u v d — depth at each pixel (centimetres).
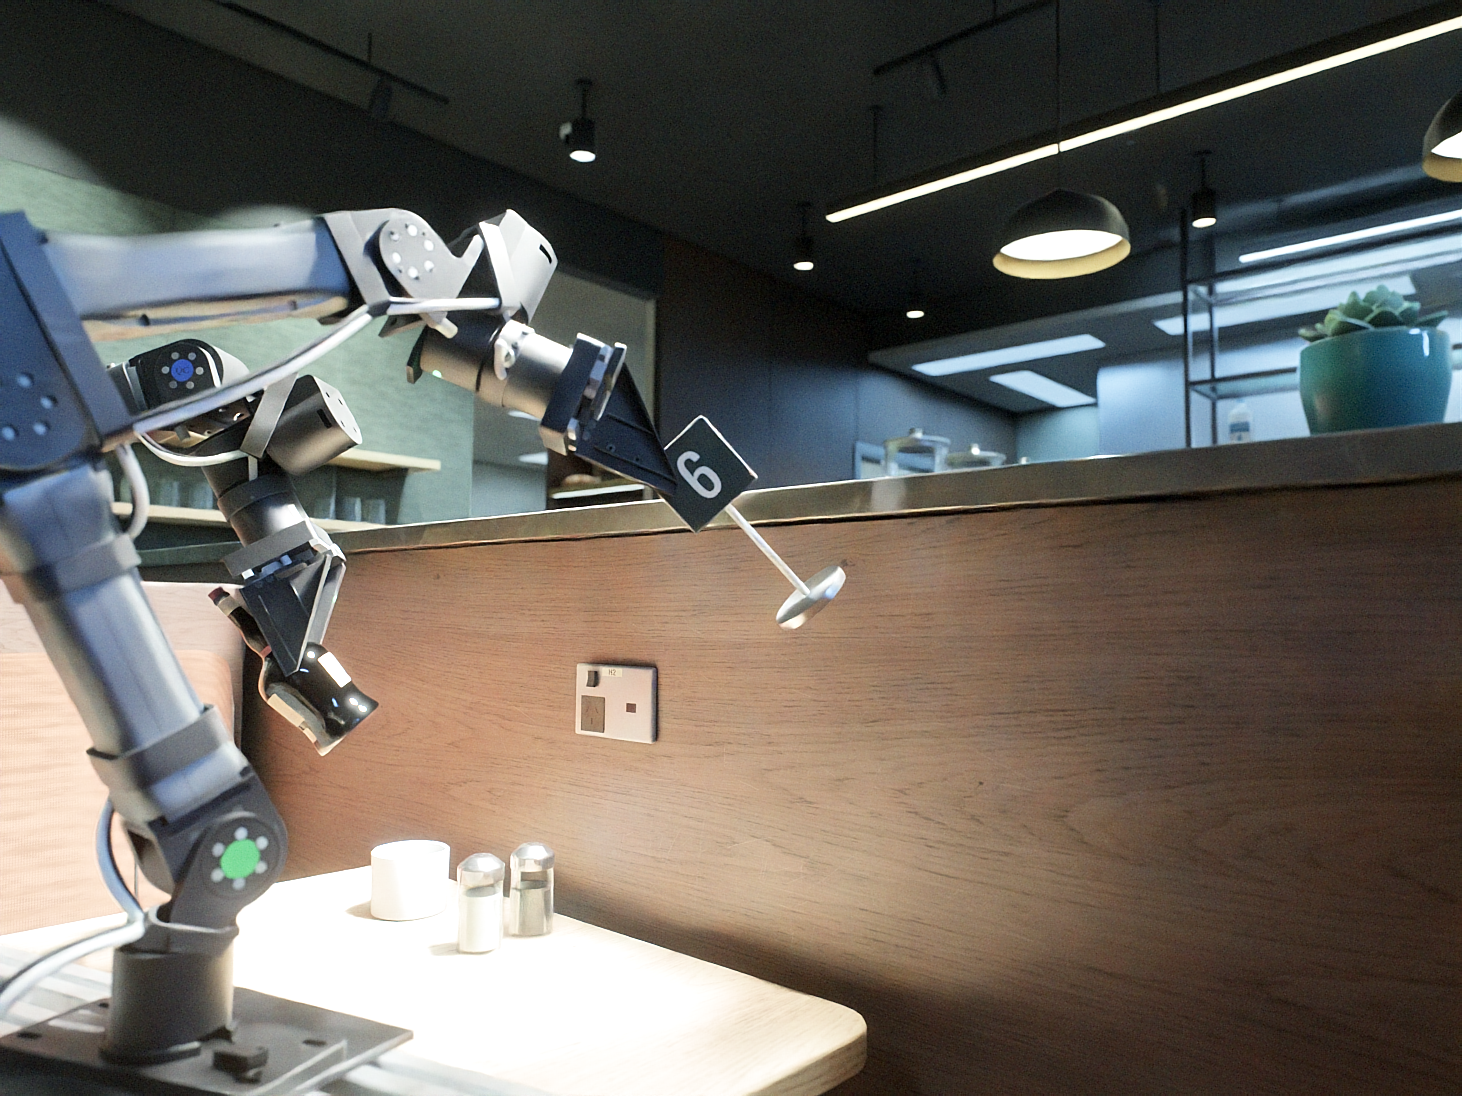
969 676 77.0
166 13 332.0
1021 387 715.8
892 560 82.2
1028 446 798.9
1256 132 404.9
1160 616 67.9
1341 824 60.2
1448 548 57.5
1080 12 326.2
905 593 81.2
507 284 71.5
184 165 343.3
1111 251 267.2
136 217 331.4
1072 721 71.5
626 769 101.6
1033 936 72.4
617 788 102.3
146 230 333.6
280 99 369.1
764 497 88.4
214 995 56.0
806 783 86.6
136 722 53.8
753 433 563.1
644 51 351.4
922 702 79.6
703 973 84.3
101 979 70.4
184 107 344.0
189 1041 54.8
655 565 100.6
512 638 115.5
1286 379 569.5
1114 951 68.6
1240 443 62.9
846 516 82.6
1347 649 60.6
